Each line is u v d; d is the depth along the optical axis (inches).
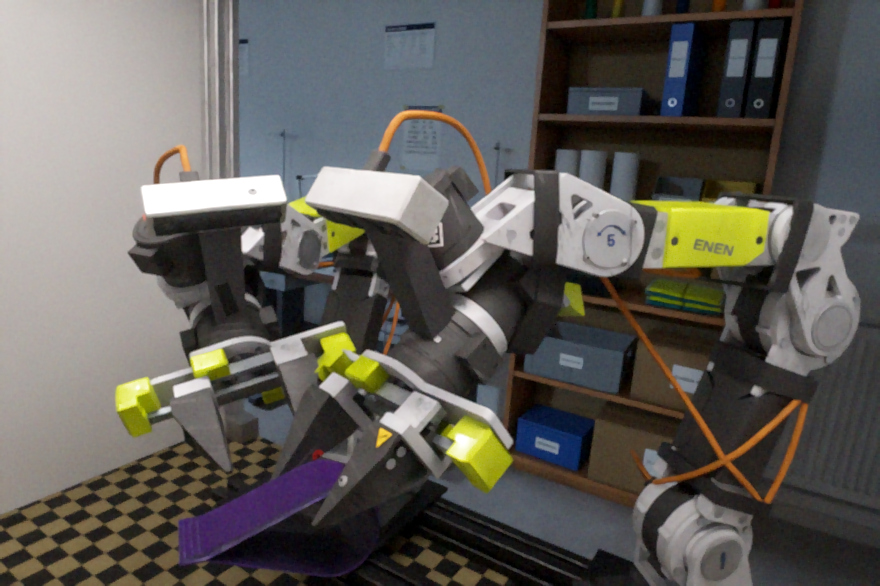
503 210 15.16
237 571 24.60
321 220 21.16
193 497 29.68
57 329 27.89
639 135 85.00
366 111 110.86
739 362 17.09
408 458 11.62
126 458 32.27
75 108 26.83
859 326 71.71
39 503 28.13
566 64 87.67
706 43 77.28
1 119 24.34
